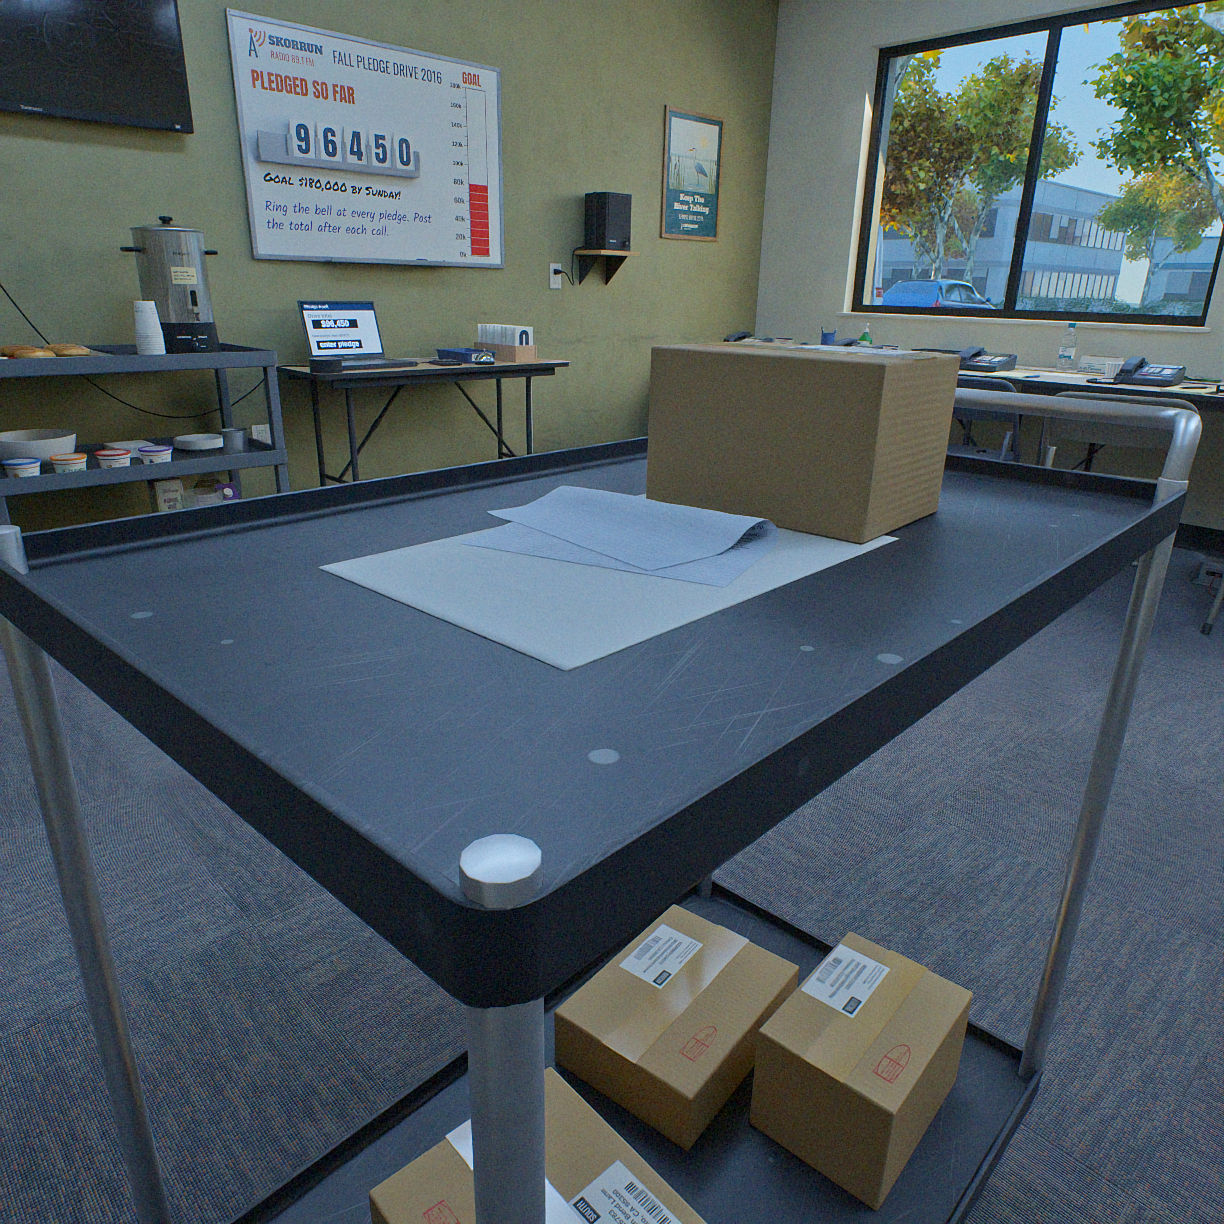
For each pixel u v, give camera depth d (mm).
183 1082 1238
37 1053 1278
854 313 4930
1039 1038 1063
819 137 4873
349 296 3653
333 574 605
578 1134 897
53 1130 1164
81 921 676
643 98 4411
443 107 3698
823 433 698
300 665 461
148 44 2891
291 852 329
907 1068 934
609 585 594
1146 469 4068
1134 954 1523
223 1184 1100
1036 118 4142
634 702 429
